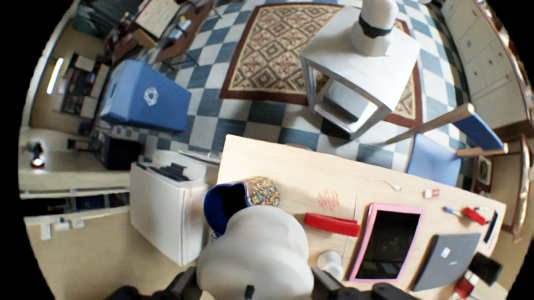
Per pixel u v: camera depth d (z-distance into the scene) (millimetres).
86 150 986
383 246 356
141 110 903
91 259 247
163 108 1128
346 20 463
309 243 423
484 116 542
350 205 401
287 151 446
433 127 480
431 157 578
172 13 1657
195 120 1432
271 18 1289
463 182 811
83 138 2081
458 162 521
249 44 1328
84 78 1880
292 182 440
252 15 1346
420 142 597
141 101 883
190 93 1426
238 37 1366
